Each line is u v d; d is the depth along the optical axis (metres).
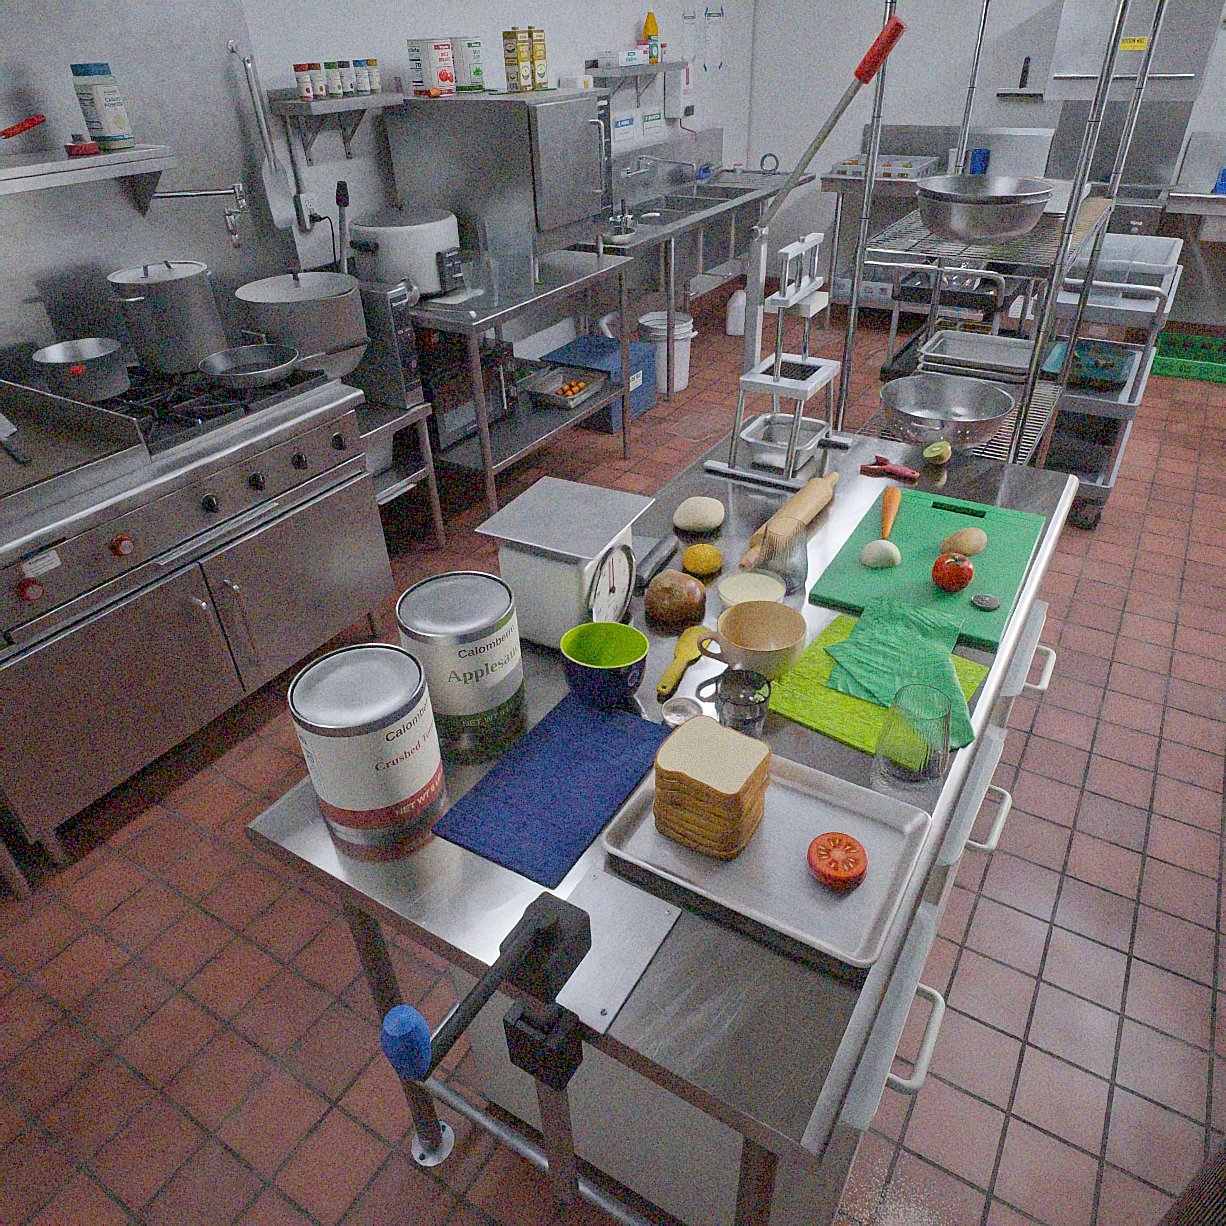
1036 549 1.567
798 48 5.504
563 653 1.190
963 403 2.429
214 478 2.183
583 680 1.178
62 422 2.187
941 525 1.625
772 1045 0.827
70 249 2.431
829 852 0.986
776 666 1.229
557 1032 0.832
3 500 1.809
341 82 2.984
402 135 3.234
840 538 1.620
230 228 2.398
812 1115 0.774
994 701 1.245
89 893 2.102
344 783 1.004
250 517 2.278
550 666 1.324
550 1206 1.517
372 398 3.120
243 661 2.396
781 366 1.832
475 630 1.099
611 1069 1.245
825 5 5.312
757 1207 0.990
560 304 4.612
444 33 3.456
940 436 2.212
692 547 1.541
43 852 2.212
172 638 2.185
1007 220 1.917
